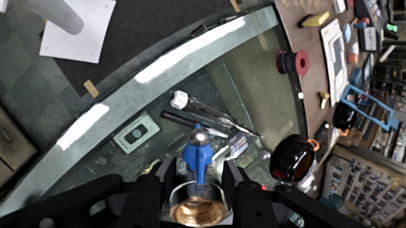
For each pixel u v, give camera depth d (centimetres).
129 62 91.8
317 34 28.2
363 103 49.8
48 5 32.5
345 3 32.0
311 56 28.9
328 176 296.9
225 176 10.4
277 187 7.1
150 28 90.2
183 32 100.3
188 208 11.1
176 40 100.2
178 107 18.4
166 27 94.1
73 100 81.9
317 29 27.8
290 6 22.7
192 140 10.7
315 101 34.0
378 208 200.3
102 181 6.2
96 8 69.8
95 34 75.4
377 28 33.6
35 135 73.2
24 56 57.3
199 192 9.3
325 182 319.6
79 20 61.9
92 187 5.5
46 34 60.0
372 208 219.3
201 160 8.4
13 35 49.2
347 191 286.5
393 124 24.8
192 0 94.5
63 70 73.5
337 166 265.1
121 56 88.2
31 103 67.5
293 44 25.4
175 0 90.0
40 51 61.3
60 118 80.3
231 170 9.5
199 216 11.0
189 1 93.8
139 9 82.7
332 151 286.6
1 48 47.1
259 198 6.1
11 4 41.9
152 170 9.4
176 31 97.9
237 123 23.2
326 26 28.2
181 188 10.1
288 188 6.6
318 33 28.3
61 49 68.1
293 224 6.3
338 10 29.5
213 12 103.6
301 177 29.8
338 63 34.0
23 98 63.7
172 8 91.1
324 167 299.9
